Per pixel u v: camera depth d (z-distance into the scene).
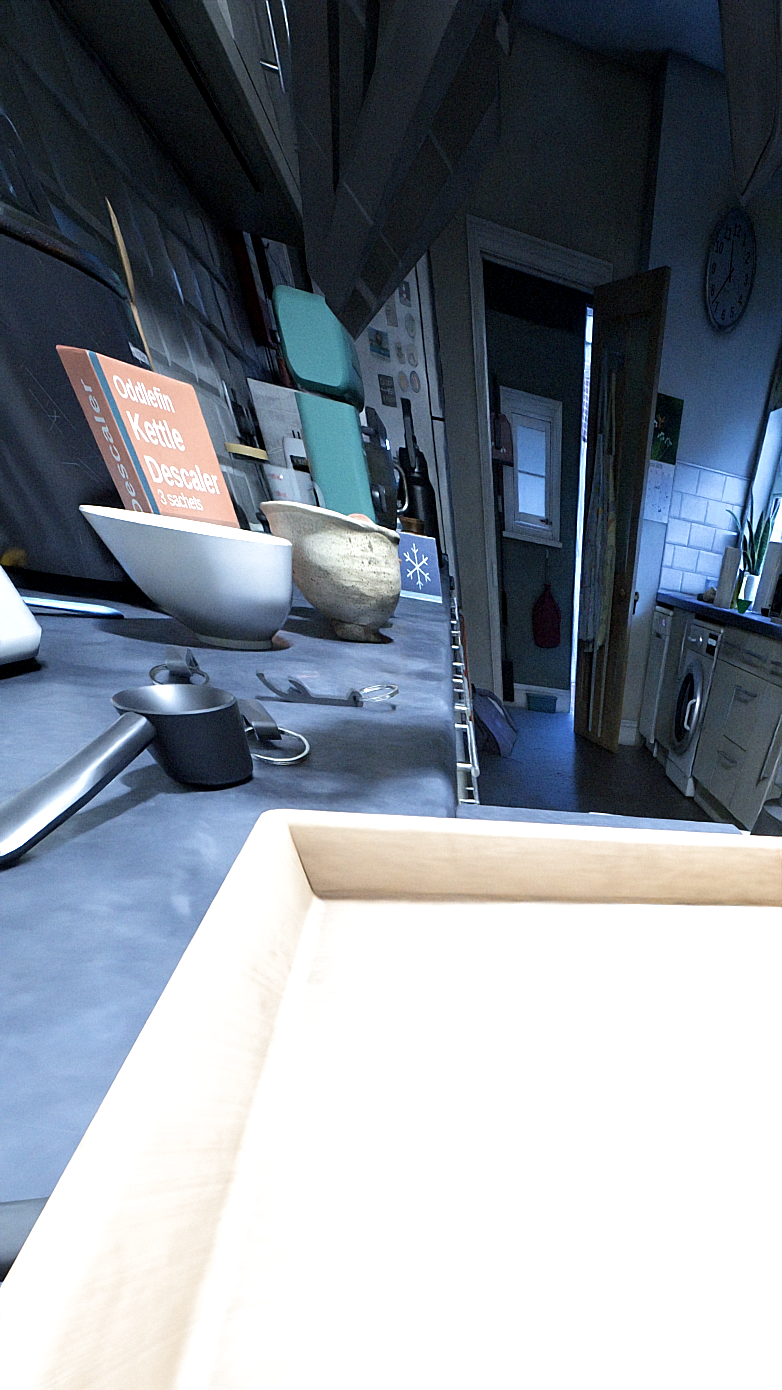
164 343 0.991
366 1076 0.097
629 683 3.861
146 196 0.983
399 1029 0.107
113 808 0.176
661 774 3.714
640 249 2.560
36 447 0.376
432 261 2.489
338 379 0.861
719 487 3.120
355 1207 0.078
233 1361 0.062
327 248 0.137
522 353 3.162
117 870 0.149
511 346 3.135
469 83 0.134
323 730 0.271
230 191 1.192
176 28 0.777
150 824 0.172
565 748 3.853
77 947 0.123
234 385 1.320
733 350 2.728
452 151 0.140
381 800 0.214
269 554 0.347
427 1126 0.090
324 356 0.841
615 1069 0.107
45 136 0.721
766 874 0.163
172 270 1.050
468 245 2.464
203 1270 0.066
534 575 3.974
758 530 3.200
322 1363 0.063
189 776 0.190
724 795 2.850
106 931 0.129
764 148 0.135
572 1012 0.119
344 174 0.128
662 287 2.360
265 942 0.100
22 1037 0.102
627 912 0.157
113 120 0.892
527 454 3.496
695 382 2.790
